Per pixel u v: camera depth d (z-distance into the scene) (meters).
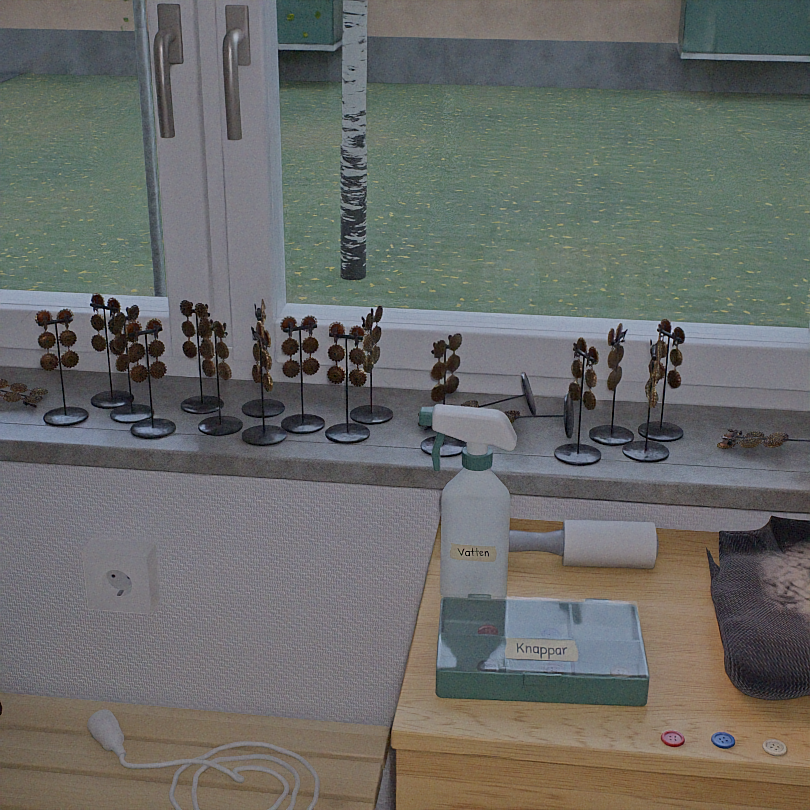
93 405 1.685
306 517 1.633
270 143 1.633
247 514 1.643
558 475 1.509
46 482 1.665
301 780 1.625
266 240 1.661
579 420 1.535
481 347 1.678
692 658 1.308
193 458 1.564
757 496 1.483
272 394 1.722
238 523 1.650
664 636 1.344
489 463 1.339
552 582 1.440
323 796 1.608
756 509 1.490
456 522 1.360
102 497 1.662
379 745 1.688
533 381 1.713
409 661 1.302
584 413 1.668
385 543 1.632
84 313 1.738
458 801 1.248
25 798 1.593
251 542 1.659
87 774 1.646
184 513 1.655
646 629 1.355
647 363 1.656
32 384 1.752
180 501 1.649
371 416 1.649
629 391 1.700
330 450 1.566
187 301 1.633
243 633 1.716
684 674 1.283
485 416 1.317
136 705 1.764
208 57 1.603
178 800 1.591
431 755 1.231
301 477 1.554
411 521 1.615
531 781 1.227
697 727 1.207
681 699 1.246
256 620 1.705
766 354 1.630
